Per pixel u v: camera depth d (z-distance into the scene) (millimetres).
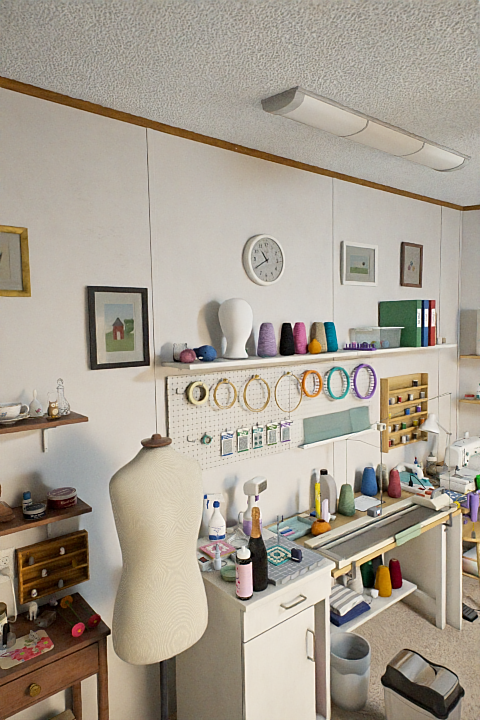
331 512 2748
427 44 1345
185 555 1672
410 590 2993
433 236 3562
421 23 1243
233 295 2424
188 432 2268
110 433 2046
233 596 1839
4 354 1773
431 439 3683
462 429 3906
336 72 1536
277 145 2369
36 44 1469
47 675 1606
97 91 1801
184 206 2221
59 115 1857
